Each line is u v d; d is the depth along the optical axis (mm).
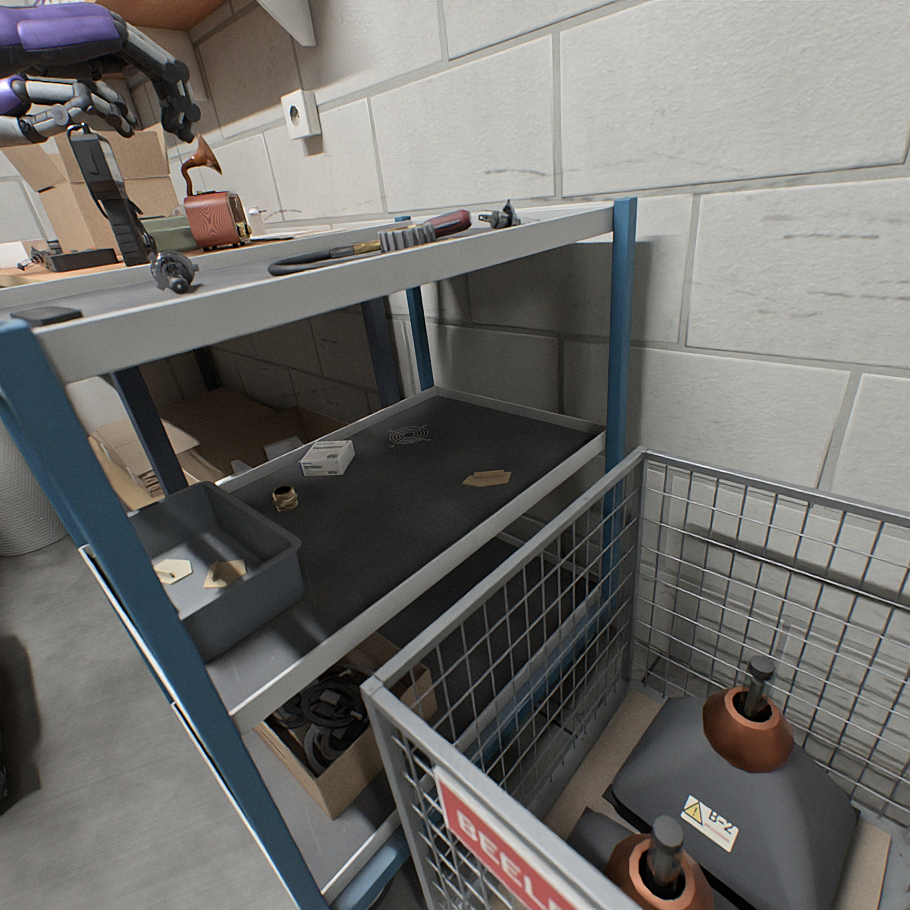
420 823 530
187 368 2201
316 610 589
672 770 676
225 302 362
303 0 1010
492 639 964
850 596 776
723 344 749
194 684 393
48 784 984
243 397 1945
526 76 785
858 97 550
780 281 669
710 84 633
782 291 672
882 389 642
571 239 652
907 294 589
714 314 741
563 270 878
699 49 627
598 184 777
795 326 678
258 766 792
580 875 295
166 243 1088
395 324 1257
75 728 1089
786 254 652
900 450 656
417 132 970
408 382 1319
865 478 696
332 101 1092
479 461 865
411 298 1064
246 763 450
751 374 740
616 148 739
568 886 307
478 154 899
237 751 439
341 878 639
